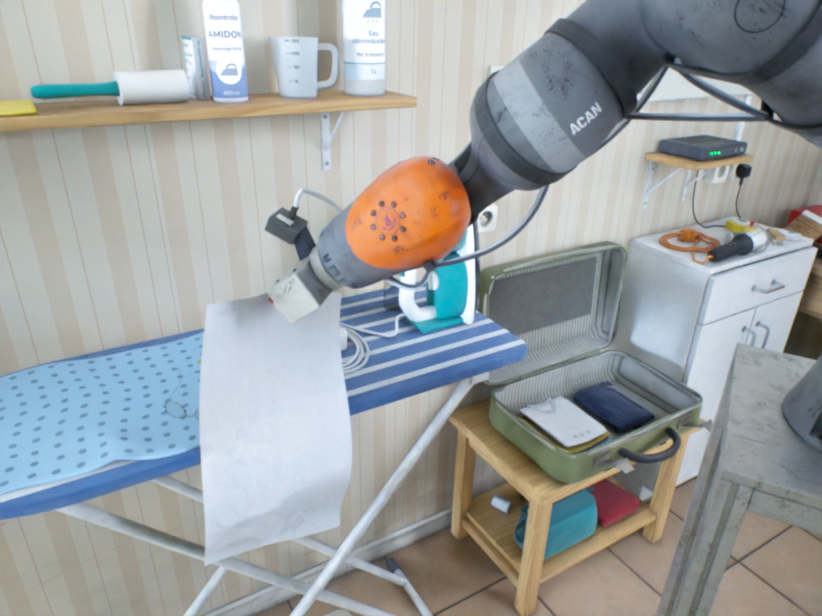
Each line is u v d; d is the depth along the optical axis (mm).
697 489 1197
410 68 1239
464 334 1179
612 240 1782
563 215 1636
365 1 1029
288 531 1013
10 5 879
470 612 1632
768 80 556
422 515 1831
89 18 933
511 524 1773
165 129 1049
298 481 938
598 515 1768
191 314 1205
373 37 1058
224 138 1105
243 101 1001
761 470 781
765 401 923
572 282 1734
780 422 876
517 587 1614
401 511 1774
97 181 1027
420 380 1028
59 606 1312
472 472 1755
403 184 698
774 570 1777
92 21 936
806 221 1994
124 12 953
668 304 1737
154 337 1185
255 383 880
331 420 944
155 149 1053
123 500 1290
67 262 1052
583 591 1699
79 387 987
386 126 1263
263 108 973
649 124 1669
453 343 1146
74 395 966
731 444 828
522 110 625
